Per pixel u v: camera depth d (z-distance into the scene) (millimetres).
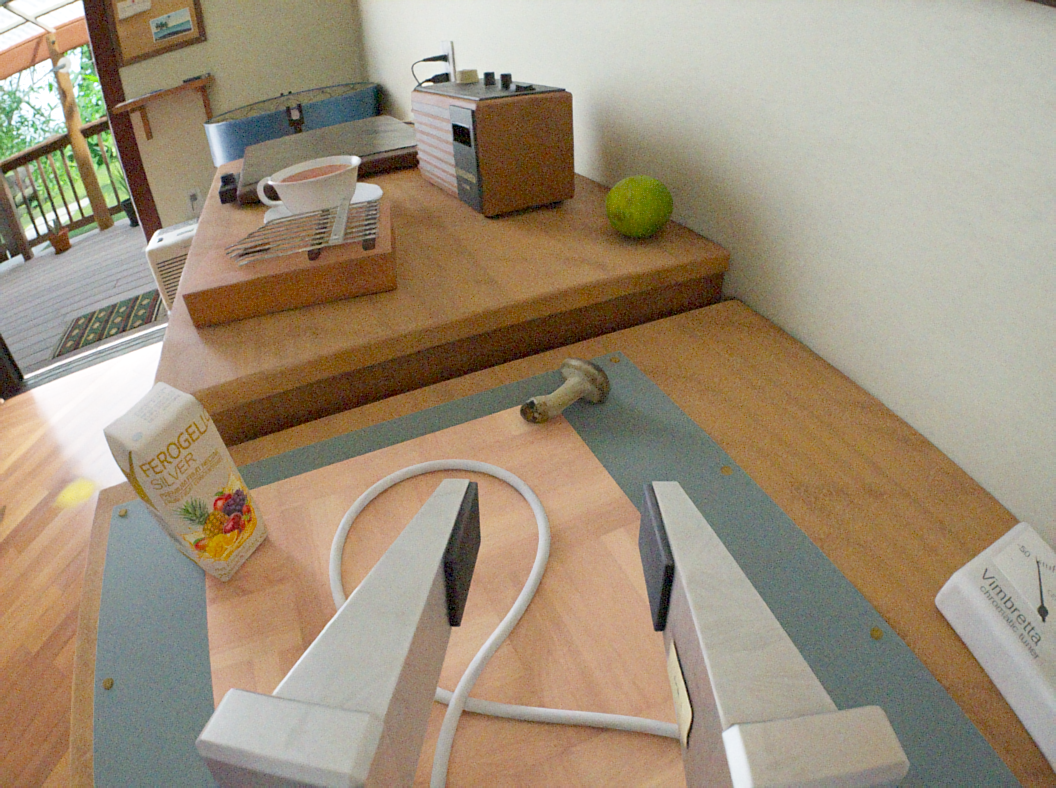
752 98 373
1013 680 166
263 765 52
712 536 102
